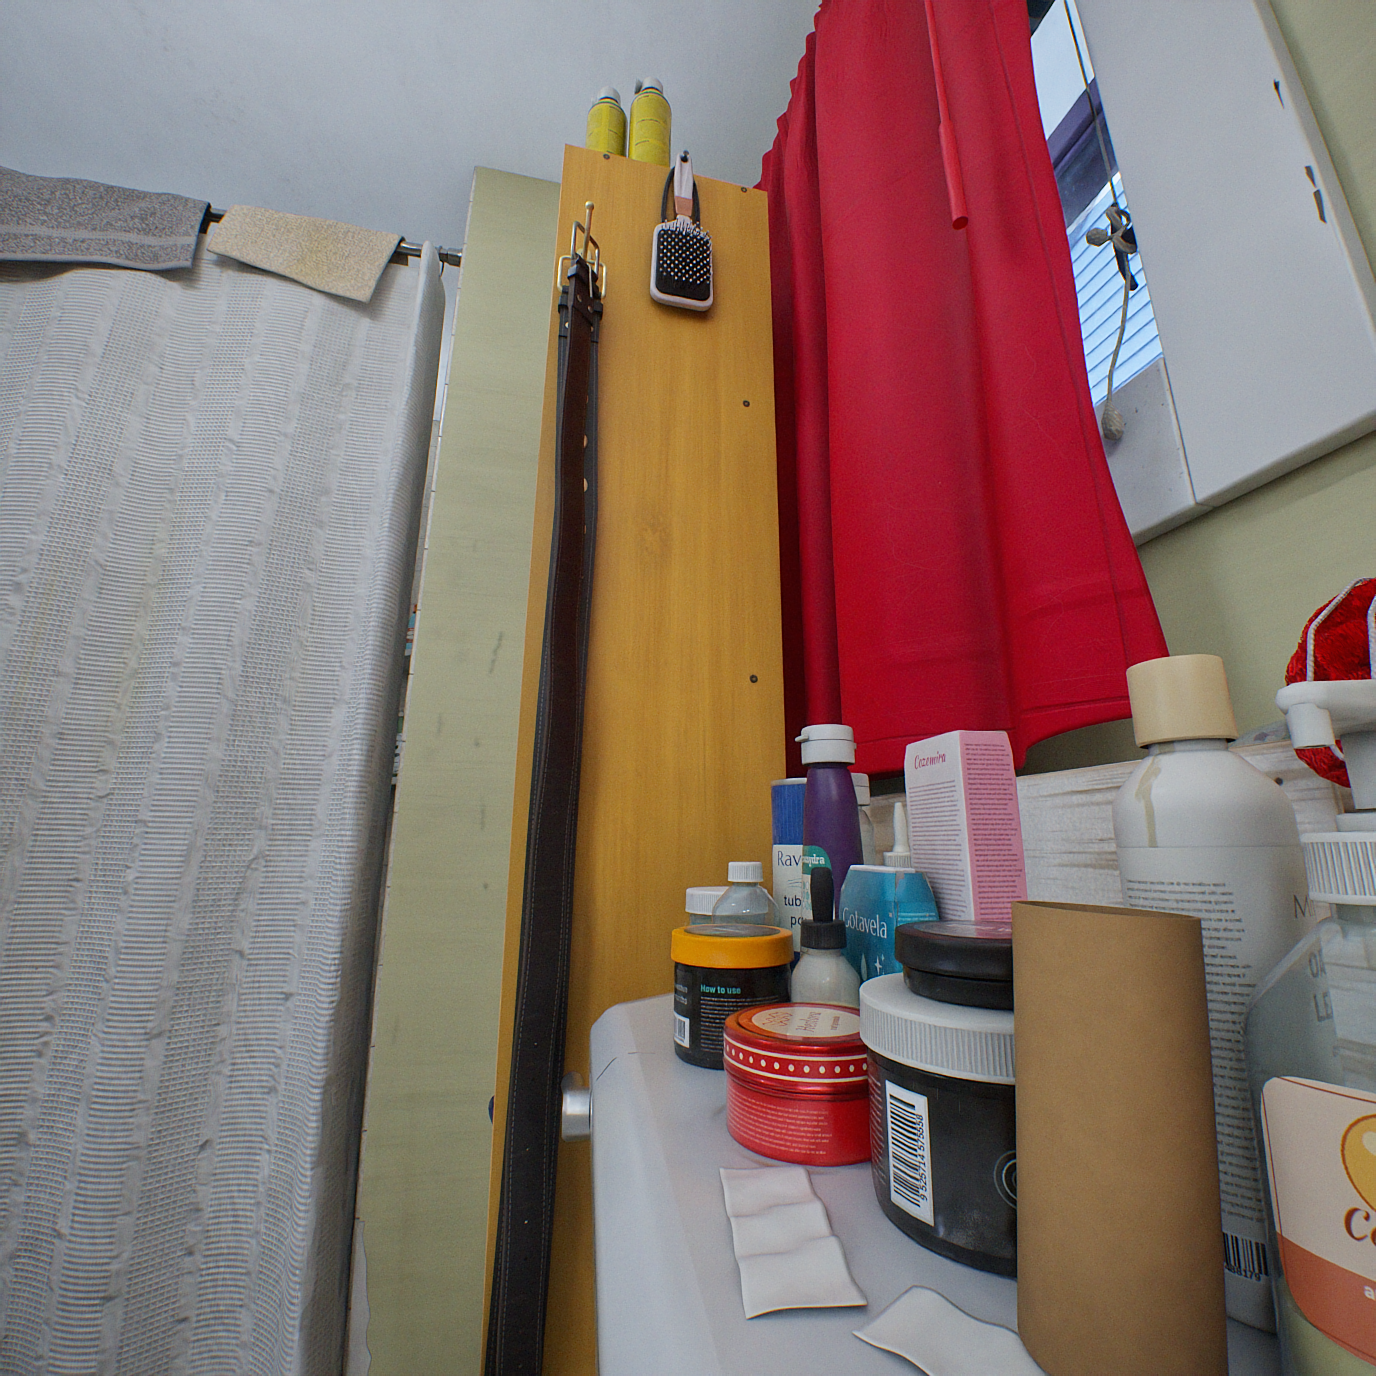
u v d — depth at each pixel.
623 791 0.649
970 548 0.552
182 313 1.151
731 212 0.866
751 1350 0.152
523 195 1.319
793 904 0.524
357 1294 0.834
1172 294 0.433
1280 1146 0.135
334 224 1.228
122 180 1.317
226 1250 0.854
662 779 0.661
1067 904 0.191
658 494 0.737
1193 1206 0.136
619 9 1.050
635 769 0.657
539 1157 0.511
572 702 0.610
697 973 0.367
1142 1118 0.140
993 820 0.320
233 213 1.187
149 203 1.146
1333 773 0.238
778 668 0.722
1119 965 0.149
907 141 0.682
